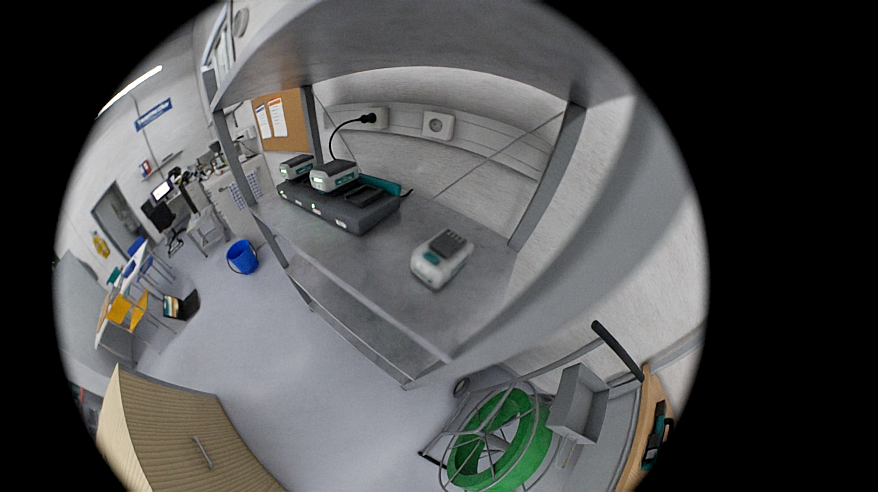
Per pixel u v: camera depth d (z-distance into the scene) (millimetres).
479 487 304
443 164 511
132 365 722
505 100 239
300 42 74
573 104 90
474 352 208
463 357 237
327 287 834
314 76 282
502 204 470
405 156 575
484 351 191
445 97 330
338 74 309
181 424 381
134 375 261
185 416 453
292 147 898
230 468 420
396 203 474
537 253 477
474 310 323
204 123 1645
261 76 152
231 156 395
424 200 540
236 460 513
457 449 616
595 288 62
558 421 237
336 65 212
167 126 949
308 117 512
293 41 67
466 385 885
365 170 742
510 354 161
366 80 391
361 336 703
